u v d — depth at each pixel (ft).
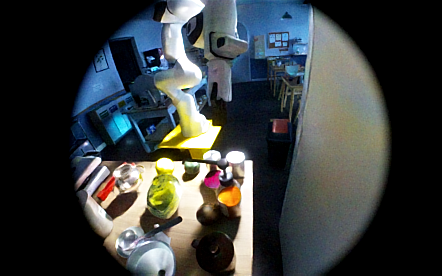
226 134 8.417
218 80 1.152
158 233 1.103
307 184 1.718
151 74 5.543
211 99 1.139
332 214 1.098
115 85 9.943
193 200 1.622
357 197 0.796
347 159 0.920
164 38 2.094
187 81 2.286
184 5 1.455
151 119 12.005
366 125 0.719
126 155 7.898
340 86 0.951
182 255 1.152
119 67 15.430
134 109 6.404
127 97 10.149
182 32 15.903
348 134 0.902
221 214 1.446
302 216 1.875
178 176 1.965
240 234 1.261
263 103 11.740
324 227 1.222
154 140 7.296
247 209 1.458
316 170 1.455
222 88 1.164
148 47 13.434
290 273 2.261
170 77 2.228
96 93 8.368
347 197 0.906
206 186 1.611
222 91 1.170
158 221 1.441
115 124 9.133
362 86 0.716
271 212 4.310
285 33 14.872
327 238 1.141
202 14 1.118
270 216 4.211
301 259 1.780
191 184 1.819
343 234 0.903
